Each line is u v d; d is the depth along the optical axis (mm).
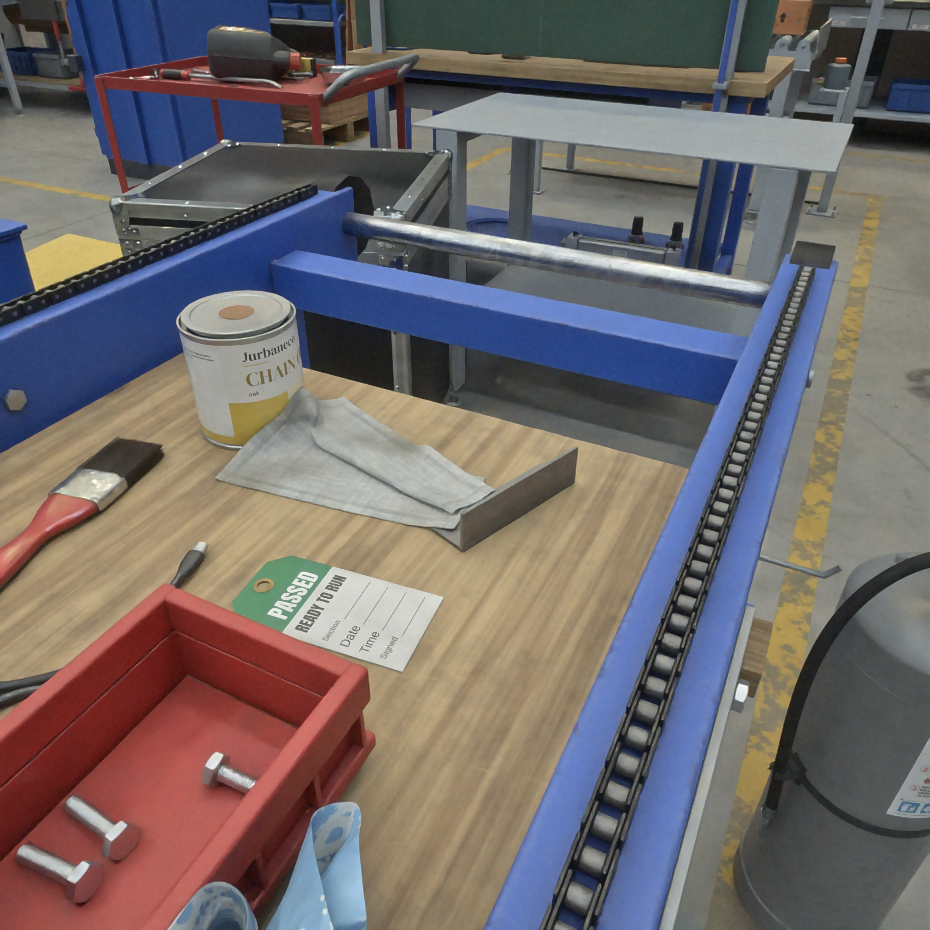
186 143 4194
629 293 2218
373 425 767
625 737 350
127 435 751
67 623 546
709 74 2238
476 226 3074
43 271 2153
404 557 606
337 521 643
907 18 4773
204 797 422
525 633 541
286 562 599
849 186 4451
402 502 663
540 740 469
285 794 364
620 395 2402
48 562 599
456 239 1068
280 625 544
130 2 3889
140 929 305
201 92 2139
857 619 812
